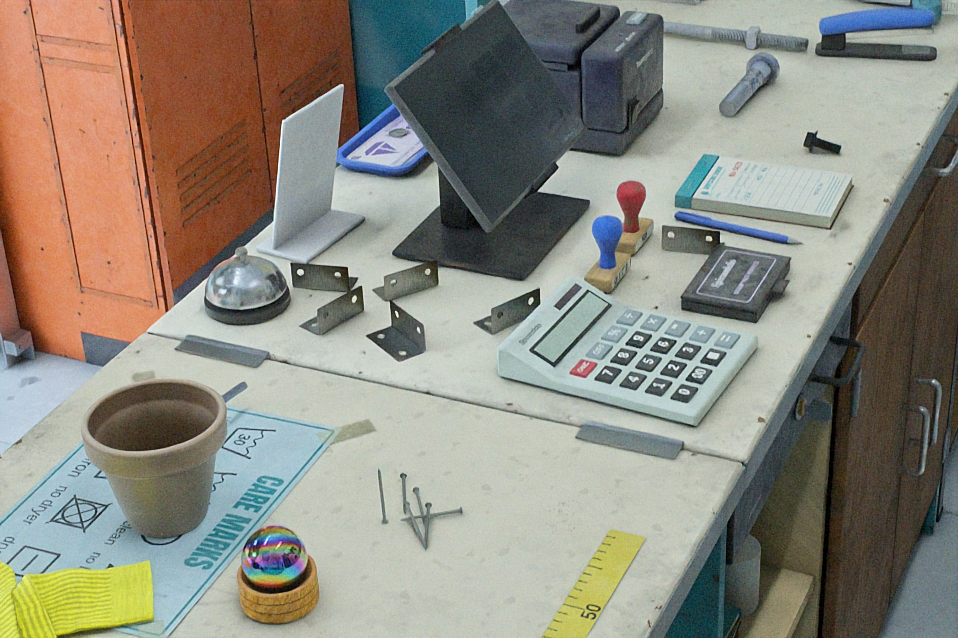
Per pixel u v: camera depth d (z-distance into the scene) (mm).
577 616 1333
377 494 1480
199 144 3233
